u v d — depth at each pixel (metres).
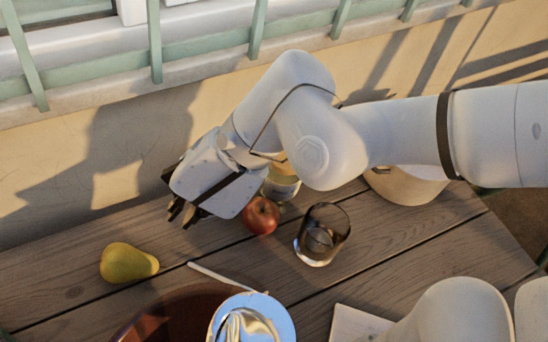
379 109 0.504
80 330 0.714
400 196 0.909
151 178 0.842
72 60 0.554
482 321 0.469
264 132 0.489
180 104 0.714
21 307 0.720
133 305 0.747
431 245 0.895
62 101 0.545
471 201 0.969
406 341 0.556
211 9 0.598
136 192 0.857
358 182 0.955
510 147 0.340
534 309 0.419
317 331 0.768
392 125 0.496
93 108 0.634
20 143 0.622
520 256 0.911
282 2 0.641
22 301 0.726
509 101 0.346
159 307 0.602
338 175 0.426
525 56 1.212
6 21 0.420
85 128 0.658
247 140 0.502
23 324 0.707
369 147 0.454
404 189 0.888
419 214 0.931
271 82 0.466
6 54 0.507
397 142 0.498
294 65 0.453
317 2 0.674
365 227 0.895
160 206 0.856
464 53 1.031
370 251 0.867
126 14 0.538
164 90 0.671
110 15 0.559
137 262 0.739
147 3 0.480
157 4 0.482
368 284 0.829
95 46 0.554
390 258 0.883
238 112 0.508
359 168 0.448
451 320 0.479
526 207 1.929
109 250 0.728
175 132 0.765
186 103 0.718
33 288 0.739
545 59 1.298
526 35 1.109
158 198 0.865
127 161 0.767
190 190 0.579
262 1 0.548
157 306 0.602
